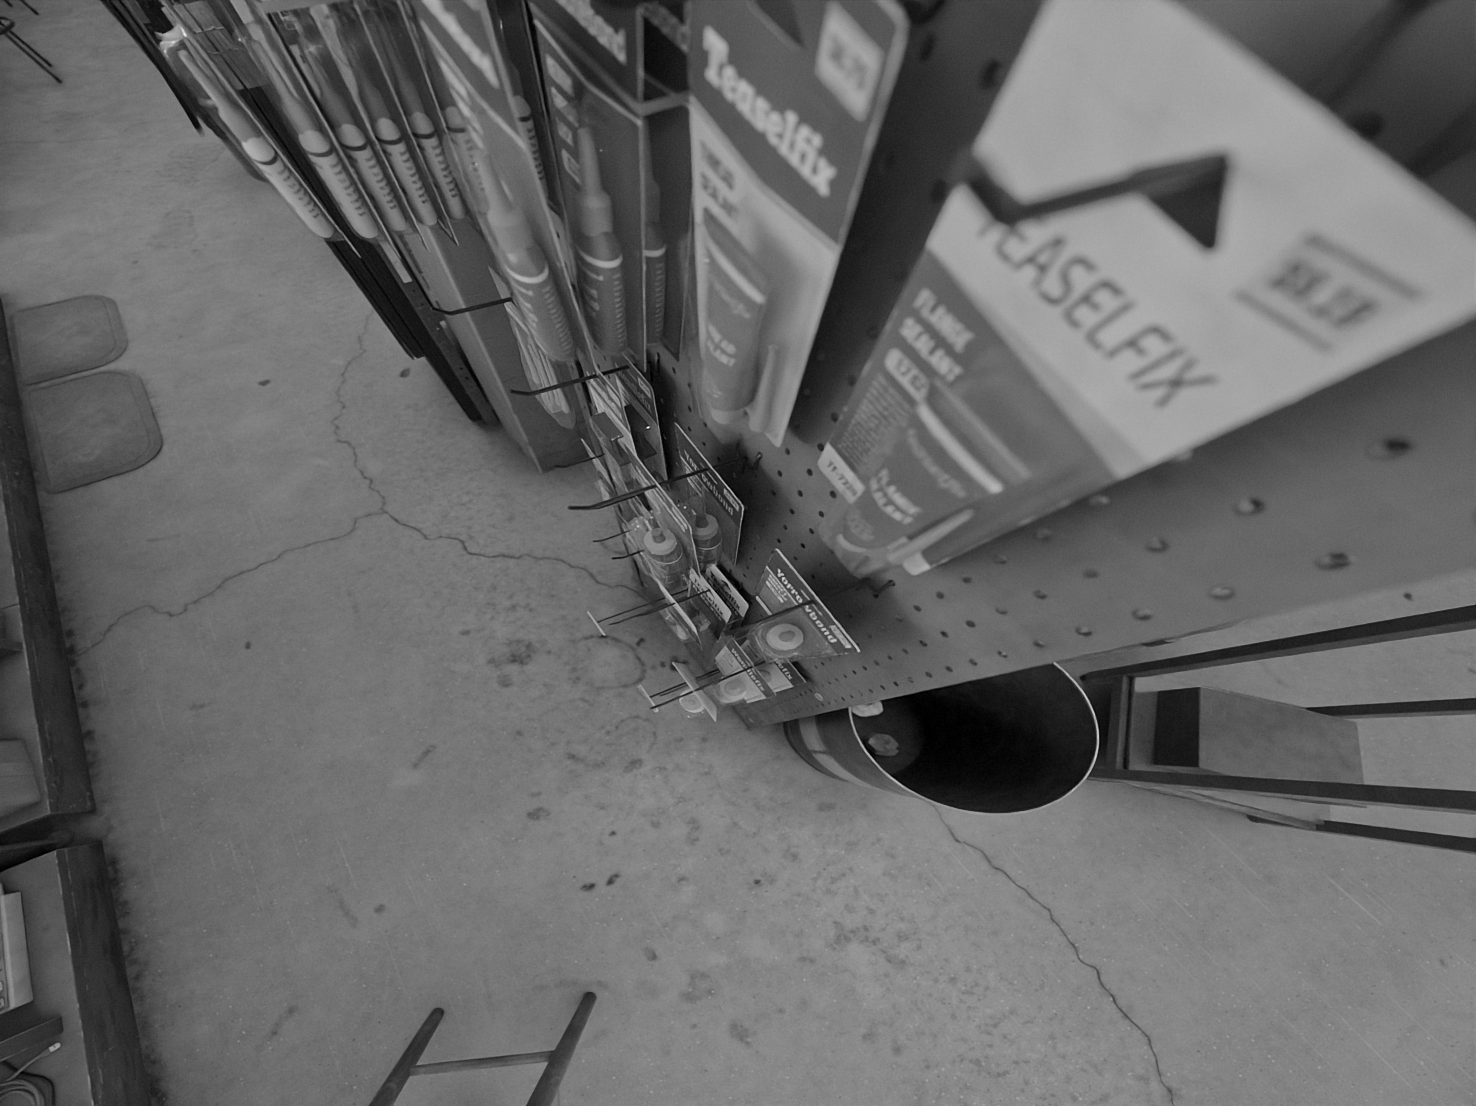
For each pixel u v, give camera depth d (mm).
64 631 1421
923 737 1233
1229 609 140
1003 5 107
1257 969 1036
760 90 130
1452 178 77
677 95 171
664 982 1046
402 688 1330
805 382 240
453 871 1142
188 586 1476
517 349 1158
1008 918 1083
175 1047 1016
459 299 999
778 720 839
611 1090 975
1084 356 105
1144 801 1177
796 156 134
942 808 1179
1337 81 79
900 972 1046
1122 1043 990
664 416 430
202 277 2117
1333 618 1363
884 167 150
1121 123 78
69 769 1217
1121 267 90
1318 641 810
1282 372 80
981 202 60
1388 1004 1008
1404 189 61
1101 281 94
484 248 929
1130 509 147
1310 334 75
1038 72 83
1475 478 92
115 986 1041
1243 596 136
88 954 1035
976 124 123
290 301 2036
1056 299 103
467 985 1051
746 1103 963
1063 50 79
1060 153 87
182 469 1668
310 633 1403
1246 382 85
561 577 1464
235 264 2151
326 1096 979
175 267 2151
